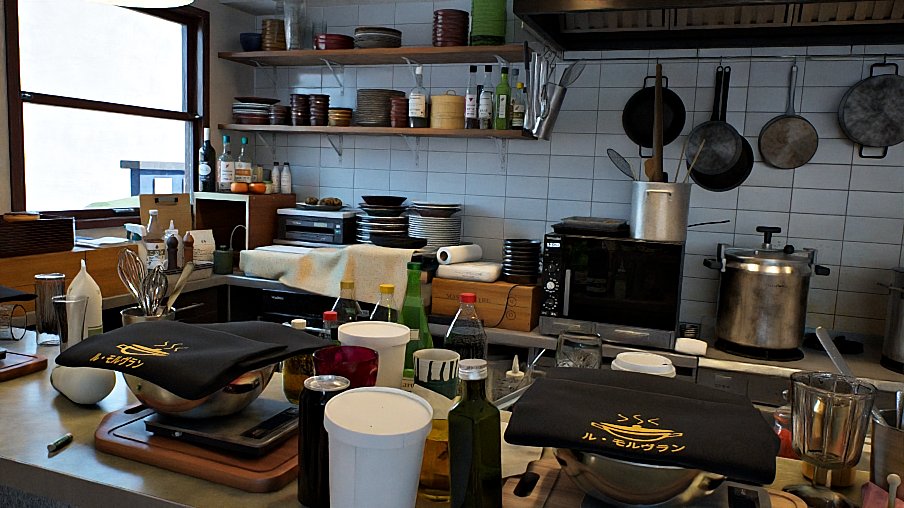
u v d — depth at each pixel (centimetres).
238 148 356.1
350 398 79.6
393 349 112.5
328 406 76.8
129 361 91.2
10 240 216.4
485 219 325.3
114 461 93.3
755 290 239.0
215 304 307.4
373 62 330.5
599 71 299.9
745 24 266.3
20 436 100.2
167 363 89.6
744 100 280.6
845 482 93.9
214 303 306.7
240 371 92.3
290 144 359.4
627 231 270.1
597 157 303.9
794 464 102.0
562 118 307.7
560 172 310.4
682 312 297.5
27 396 116.7
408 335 115.2
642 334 245.8
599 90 300.8
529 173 315.5
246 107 335.5
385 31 309.7
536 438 71.7
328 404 77.0
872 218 268.6
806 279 239.4
